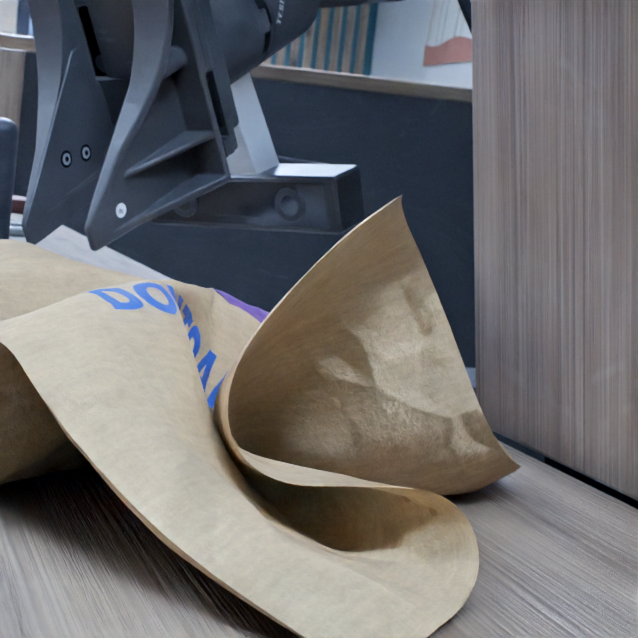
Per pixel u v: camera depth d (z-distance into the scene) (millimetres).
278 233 2795
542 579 389
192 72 633
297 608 311
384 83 2808
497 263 600
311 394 454
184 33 625
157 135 638
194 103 642
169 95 642
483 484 478
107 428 343
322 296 423
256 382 453
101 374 357
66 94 656
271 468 388
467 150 2862
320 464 464
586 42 515
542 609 361
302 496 428
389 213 385
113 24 654
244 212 732
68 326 370
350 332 439
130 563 365
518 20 567
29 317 373
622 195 497
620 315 503
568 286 540
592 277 521
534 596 372
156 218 771
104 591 340
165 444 347
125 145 619
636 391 496
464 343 2906
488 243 608
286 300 375
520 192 575
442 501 374
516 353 587
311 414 457
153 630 315
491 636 335
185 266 2762
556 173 544
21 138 2666
